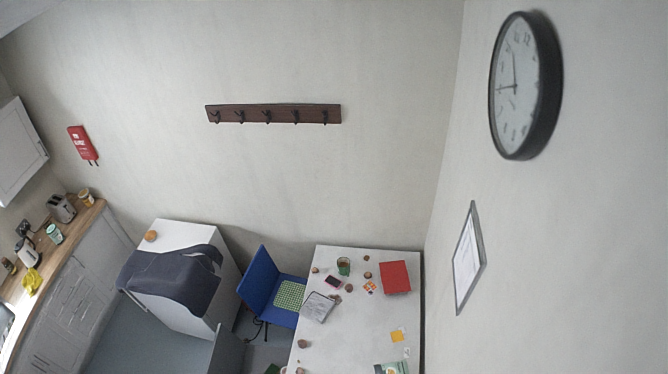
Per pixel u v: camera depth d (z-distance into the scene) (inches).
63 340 66.63
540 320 17.13
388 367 55.73
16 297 57.50
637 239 9.55
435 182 65.52
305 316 66.56
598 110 12.91
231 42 50.93
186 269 70.81
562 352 13.64
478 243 32.33
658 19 7.48
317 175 68.85
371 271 75.25
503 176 27.38
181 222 84.04
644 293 8.48
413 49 47.96
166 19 48.69
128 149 72.26
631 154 10.35
